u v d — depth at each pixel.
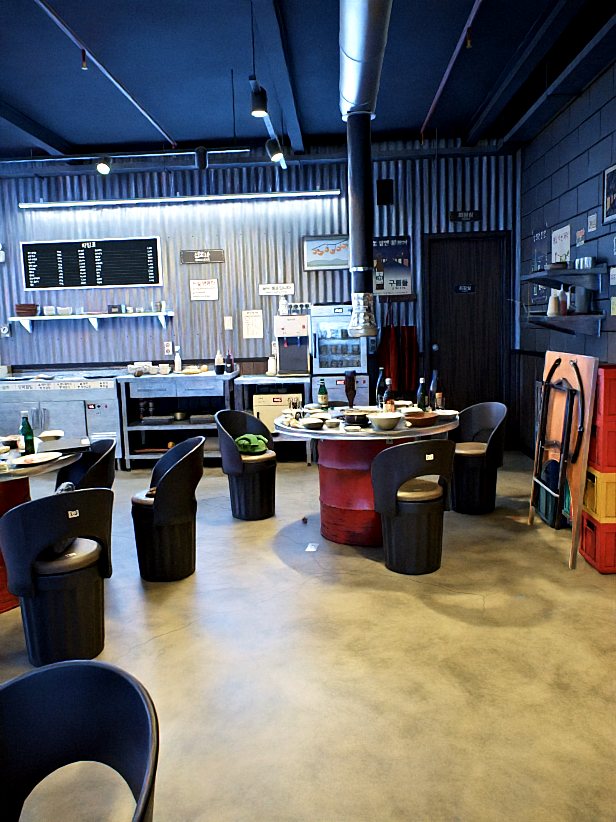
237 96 4.866
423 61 4.320
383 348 6.278
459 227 6.287
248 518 4.496
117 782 1.949
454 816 1.772
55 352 6.643
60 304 6.581
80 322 6.578
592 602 3.049
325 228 6.359
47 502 2.444
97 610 2.683
